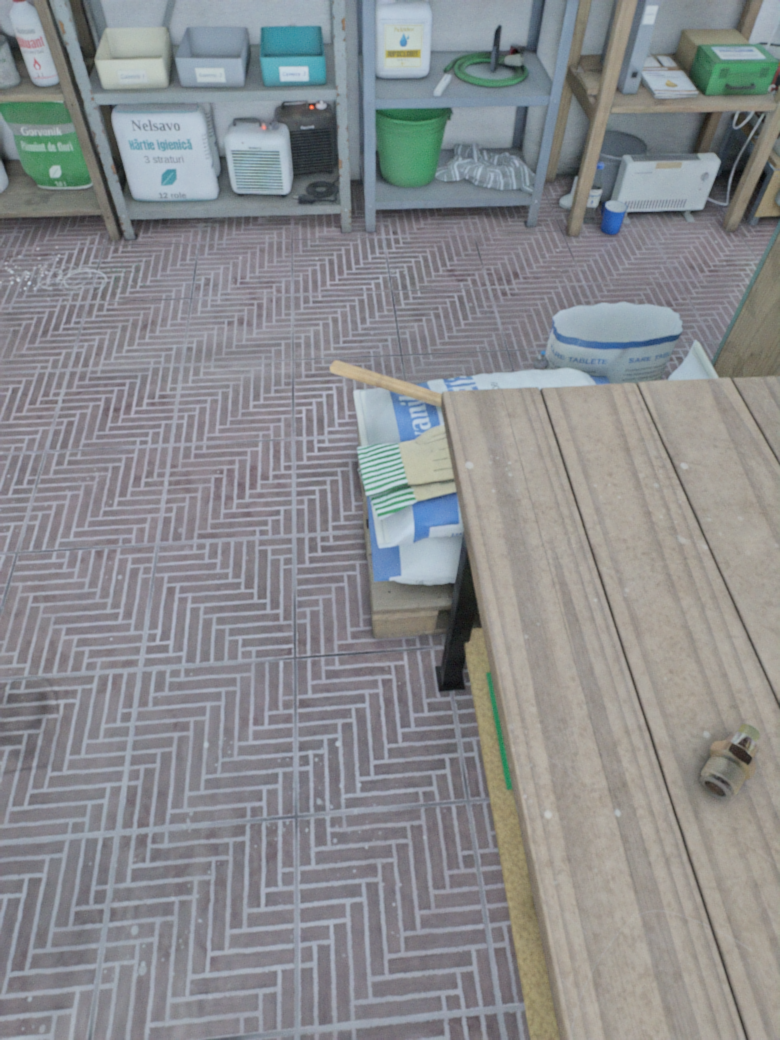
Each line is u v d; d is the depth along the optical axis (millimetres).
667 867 614
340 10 2105
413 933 1274
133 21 2419
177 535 1802
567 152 2915
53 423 2035
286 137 2476
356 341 2287
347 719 1515
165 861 1338
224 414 2071
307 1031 1184
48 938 1258
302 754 1467
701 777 642
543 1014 1033
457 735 1498
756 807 646
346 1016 1197
